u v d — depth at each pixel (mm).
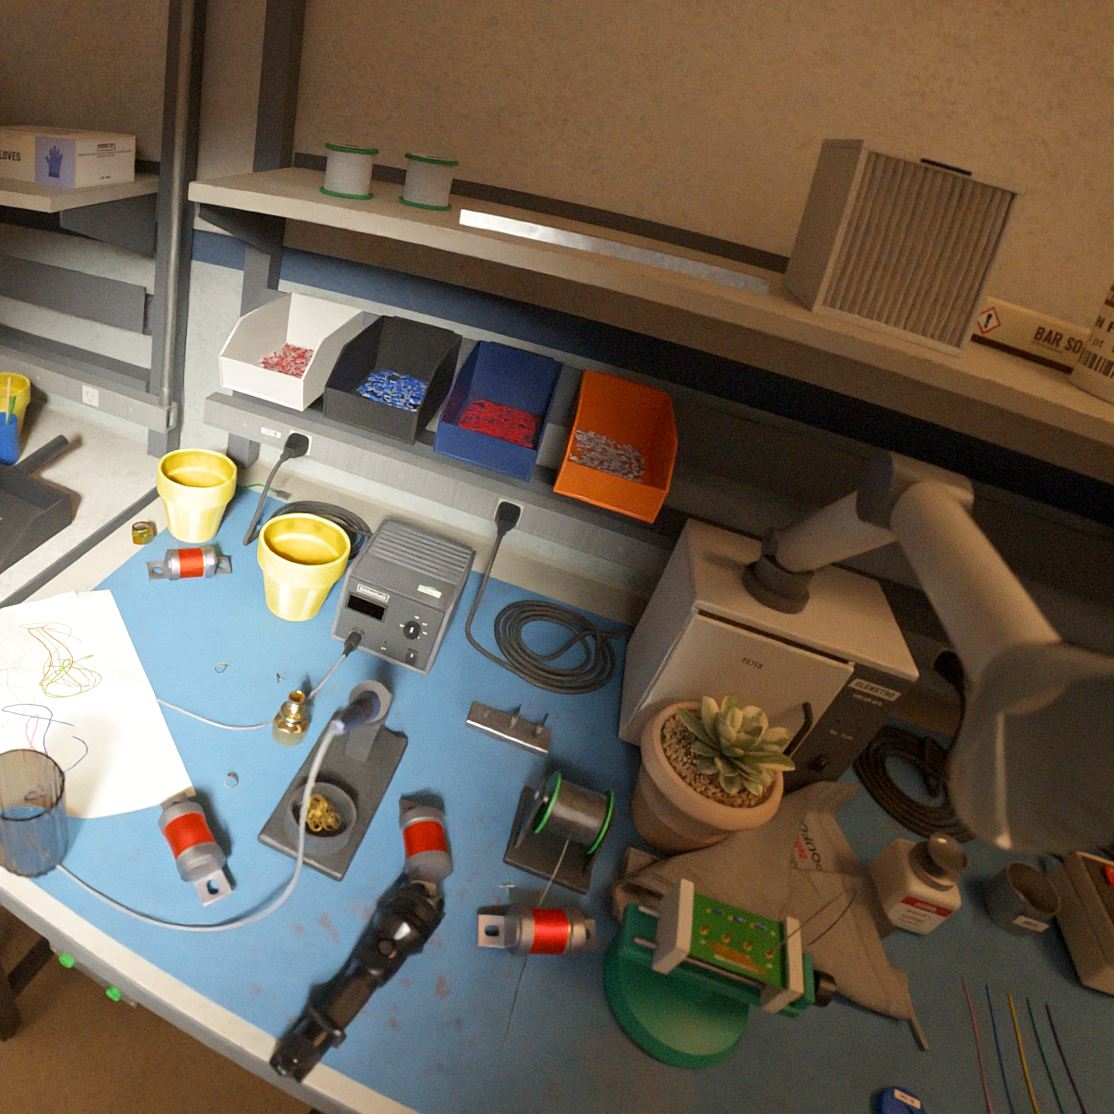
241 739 648
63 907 486
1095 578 475
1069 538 486
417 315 926
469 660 751
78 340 1275
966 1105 275
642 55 661
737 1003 373
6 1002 936
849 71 544
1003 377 394
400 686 716
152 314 1103
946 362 408
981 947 374
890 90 526
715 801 460
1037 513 546
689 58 634
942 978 361
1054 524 493
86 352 1242
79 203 880
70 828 549
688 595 574
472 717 664
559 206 769
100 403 1171
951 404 582
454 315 898
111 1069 980
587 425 776
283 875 519
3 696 672
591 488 629
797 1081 325
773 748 456
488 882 508
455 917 482
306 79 886
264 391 799
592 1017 397
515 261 579
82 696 682
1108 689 485
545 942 431
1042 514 543
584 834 494
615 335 791
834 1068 326
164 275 1064
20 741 626
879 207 433
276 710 683
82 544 988
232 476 899
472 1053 383
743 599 544
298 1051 371
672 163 686
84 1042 1020
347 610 746
